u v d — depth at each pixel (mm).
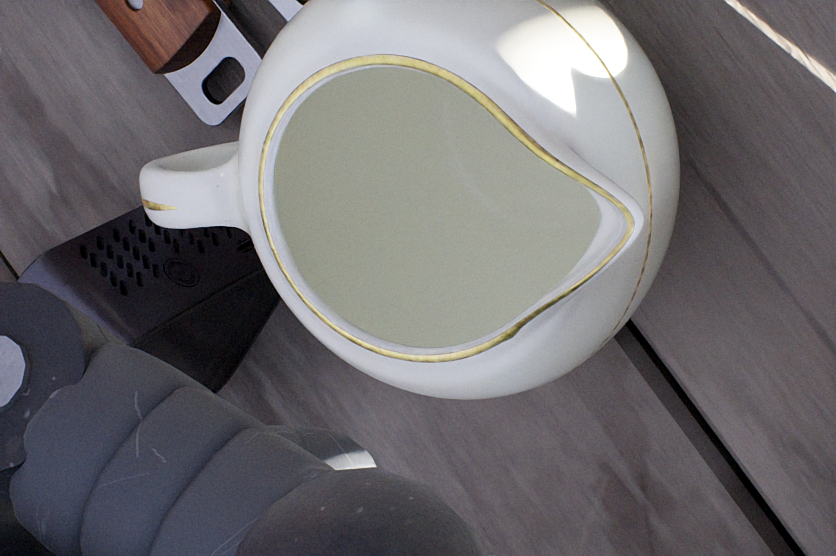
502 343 339
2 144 491
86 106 471
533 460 439
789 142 378
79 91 471
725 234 393
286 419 474
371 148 402
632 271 337
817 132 375
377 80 396
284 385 470
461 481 452
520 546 450
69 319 139
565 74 324
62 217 489
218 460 130
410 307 395
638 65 341
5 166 493
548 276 397
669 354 410
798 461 403
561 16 331
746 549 417
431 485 457
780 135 379
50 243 495
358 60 333
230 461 130
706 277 399
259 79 354
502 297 397
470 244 407
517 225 407
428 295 398
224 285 409
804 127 376
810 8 366
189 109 455
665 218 343
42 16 468
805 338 392
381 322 389
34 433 135
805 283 387
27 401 137
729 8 375
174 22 427
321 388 464
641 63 343
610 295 337
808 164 378
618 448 425
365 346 355
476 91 322
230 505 128
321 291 385
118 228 404
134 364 137
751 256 392
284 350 466
